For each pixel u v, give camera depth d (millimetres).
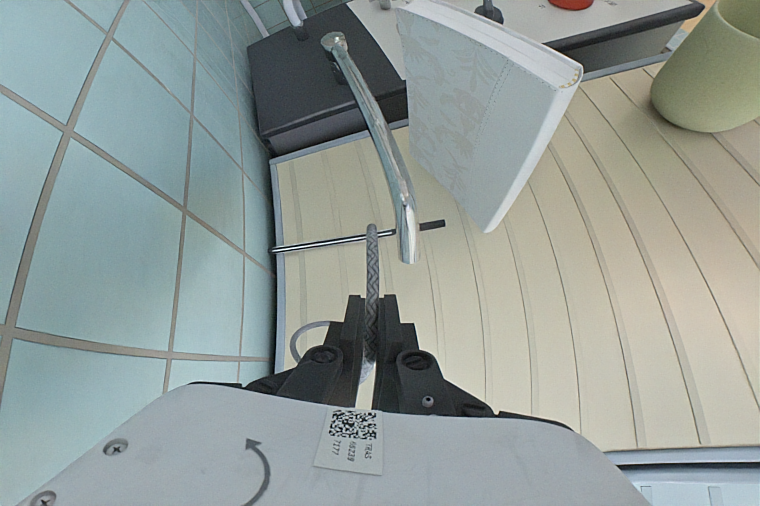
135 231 159
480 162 119
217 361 199
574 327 64
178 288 178
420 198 204
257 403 53
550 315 84
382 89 239
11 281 102
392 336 63
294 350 194
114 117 162
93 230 137
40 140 122
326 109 289
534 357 85
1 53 111
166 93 212
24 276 107
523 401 81
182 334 174
